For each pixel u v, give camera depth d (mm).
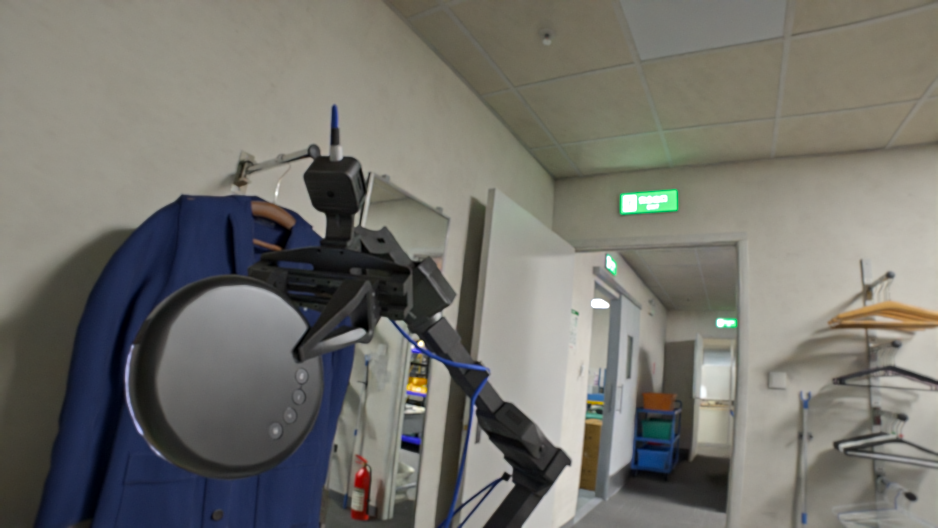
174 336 230
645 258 4788
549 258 2530
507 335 2098
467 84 2096
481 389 515
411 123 1747
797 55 1562
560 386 2630
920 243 1908
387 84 1623
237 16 1085
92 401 647
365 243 434
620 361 4509
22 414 707
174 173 961
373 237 453
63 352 760
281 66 1218
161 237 773
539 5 1549
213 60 1035
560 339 2639
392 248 477
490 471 1940
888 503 1700
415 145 1768
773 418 2079
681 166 2634
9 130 701
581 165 2821
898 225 1971
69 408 625
